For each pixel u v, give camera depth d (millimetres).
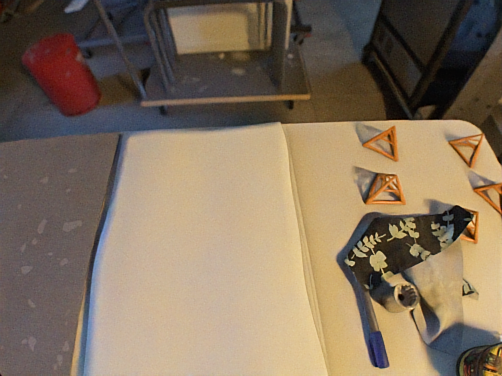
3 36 2255
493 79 1100
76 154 500
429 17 1144
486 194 453
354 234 418
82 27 2186
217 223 407
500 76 1068
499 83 1089
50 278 378
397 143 513
